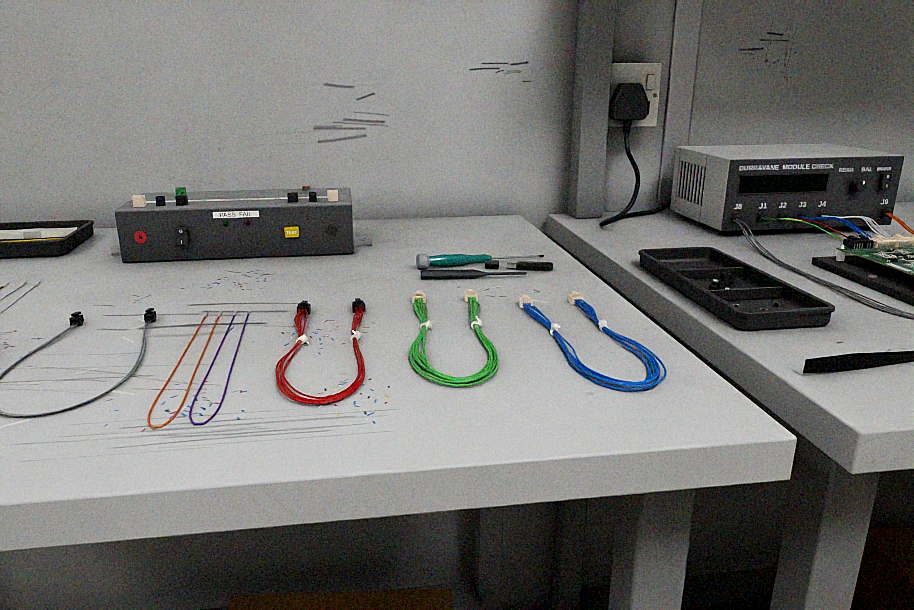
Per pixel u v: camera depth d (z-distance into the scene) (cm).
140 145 94.7
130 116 93.4
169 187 96.9
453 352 53.7
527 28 97.2
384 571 122.5
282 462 38.8
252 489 37.1
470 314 62.0
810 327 58.7
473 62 97.6
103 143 93.9
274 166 98.1
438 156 101.0
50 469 38.2
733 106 105.1
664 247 84.8
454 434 41.7
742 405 45.2
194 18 90.8
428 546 122.2
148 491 36.3
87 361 52.3
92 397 46.5
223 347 54.8
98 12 89.0
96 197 96.0
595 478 40.1
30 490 36.3
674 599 50.5
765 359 52.3
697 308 63.4
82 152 93.9
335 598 94.1
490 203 104.3
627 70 96.7
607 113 96.7
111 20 89.5
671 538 48.7
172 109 93.8
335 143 98.3
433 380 48.4
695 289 64.0
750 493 128.9
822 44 104.1
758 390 52.1
